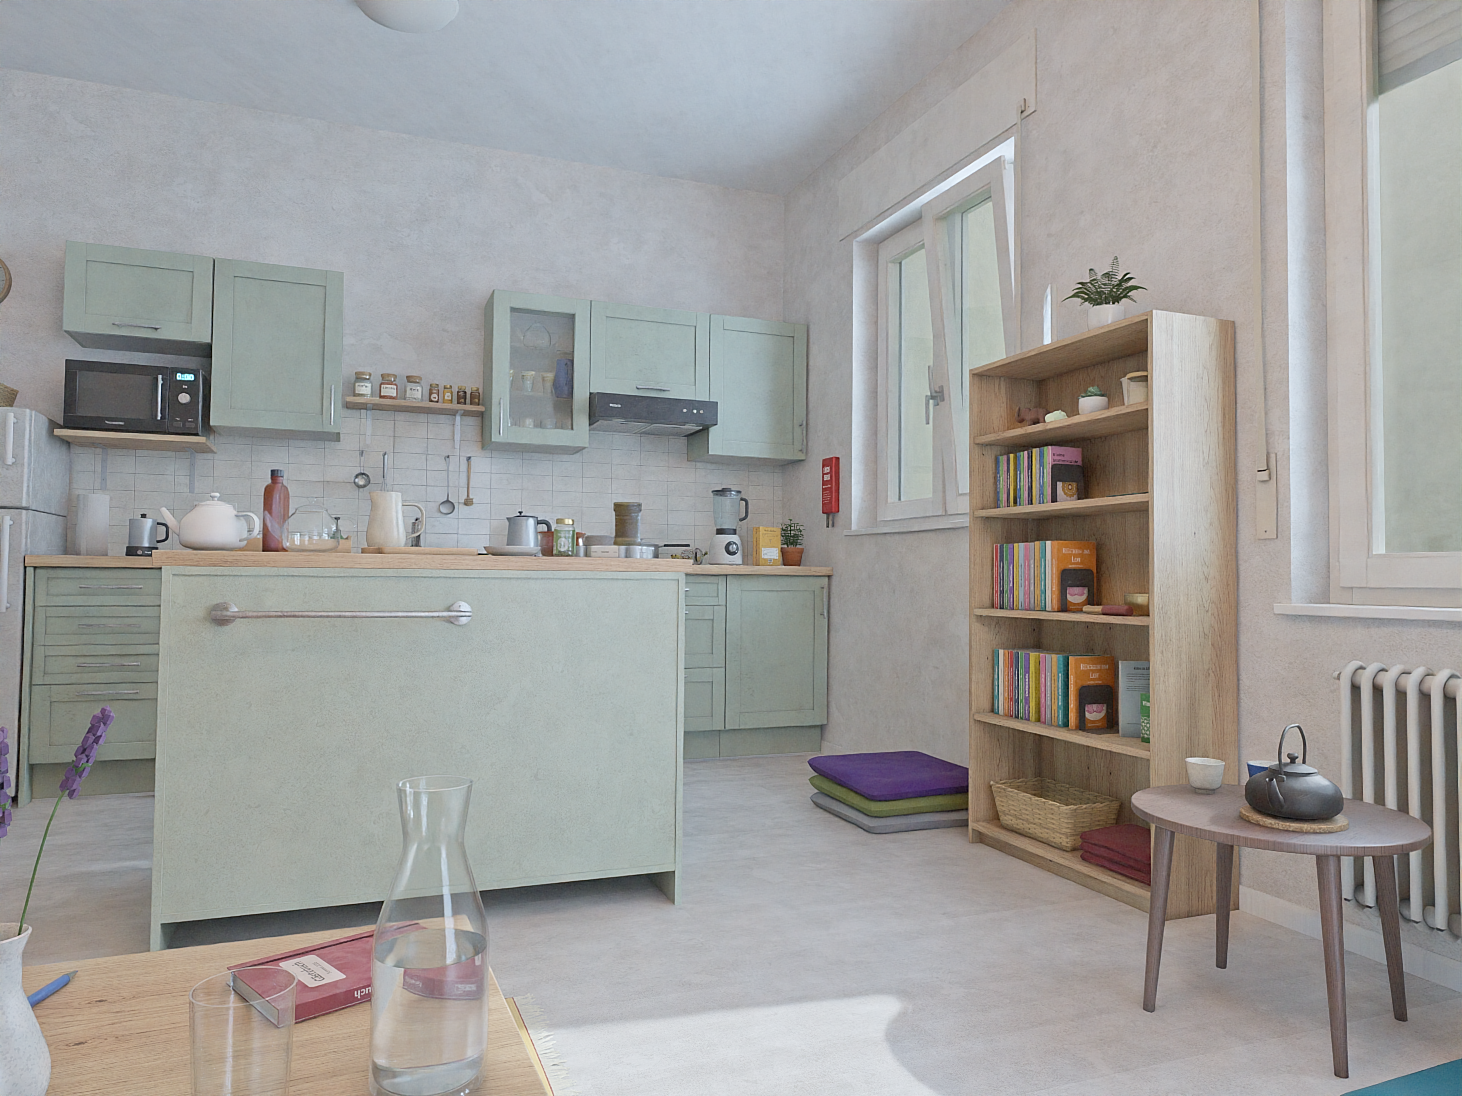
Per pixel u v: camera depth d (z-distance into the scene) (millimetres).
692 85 4225
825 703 4777
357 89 4289
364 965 1031
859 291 4681
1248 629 2594
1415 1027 1906
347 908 2525
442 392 4743
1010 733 3275
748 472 5305
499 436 4502
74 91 4224
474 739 2407
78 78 4218
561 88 4263
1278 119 2545
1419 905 2055
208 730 2198
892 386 4585
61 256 4188
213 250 4401
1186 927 2447
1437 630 2147
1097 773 3062
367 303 4631
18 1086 701
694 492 5189
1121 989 2070
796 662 4736
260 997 965
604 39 3871
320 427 4227
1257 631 2568
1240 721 2610
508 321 4533
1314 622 2419
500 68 4100
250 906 2212
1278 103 2546
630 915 2493
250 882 2219
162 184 4335
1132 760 2928
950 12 3663
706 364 4882
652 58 4009
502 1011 968
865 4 3618
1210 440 2595
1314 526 2515
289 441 4484
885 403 4584
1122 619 2619
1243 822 1869
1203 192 2764
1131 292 3009
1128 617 2600
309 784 2269
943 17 3696
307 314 4230
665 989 2047
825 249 4950
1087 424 2835
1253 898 2545
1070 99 3285
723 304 5289
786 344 5054
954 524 3799
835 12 3670
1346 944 2309
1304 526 2502
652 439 5113
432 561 2378
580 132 4683
